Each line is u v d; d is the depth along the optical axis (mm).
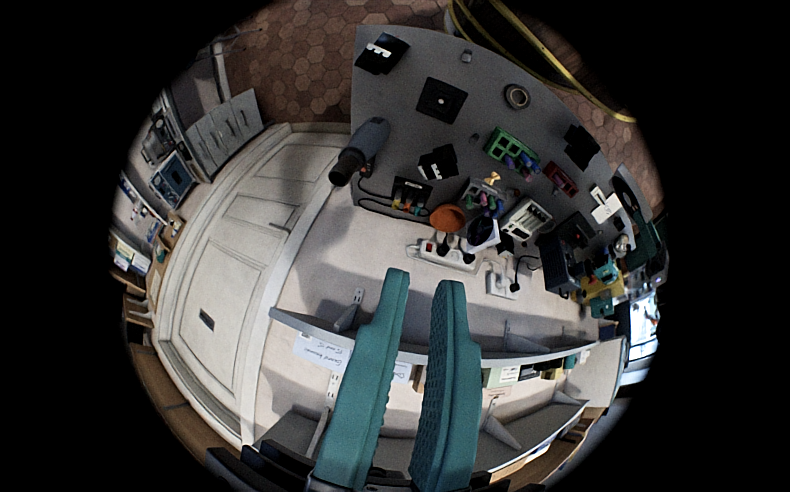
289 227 666
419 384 338
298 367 369
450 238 632
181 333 300
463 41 79
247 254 579
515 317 527
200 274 478
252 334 363
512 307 544
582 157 116
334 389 351
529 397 365
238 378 347
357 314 469
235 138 622
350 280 509
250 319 474
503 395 228
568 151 144
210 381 272
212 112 285
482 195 367
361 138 236
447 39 85
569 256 335
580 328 538
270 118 886
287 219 690
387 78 194
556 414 194
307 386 348
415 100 233
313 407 318
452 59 125
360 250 556
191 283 444
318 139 1013
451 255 557
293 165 860
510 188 347
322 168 866
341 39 321
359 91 228
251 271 560
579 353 286
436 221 537
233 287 511
